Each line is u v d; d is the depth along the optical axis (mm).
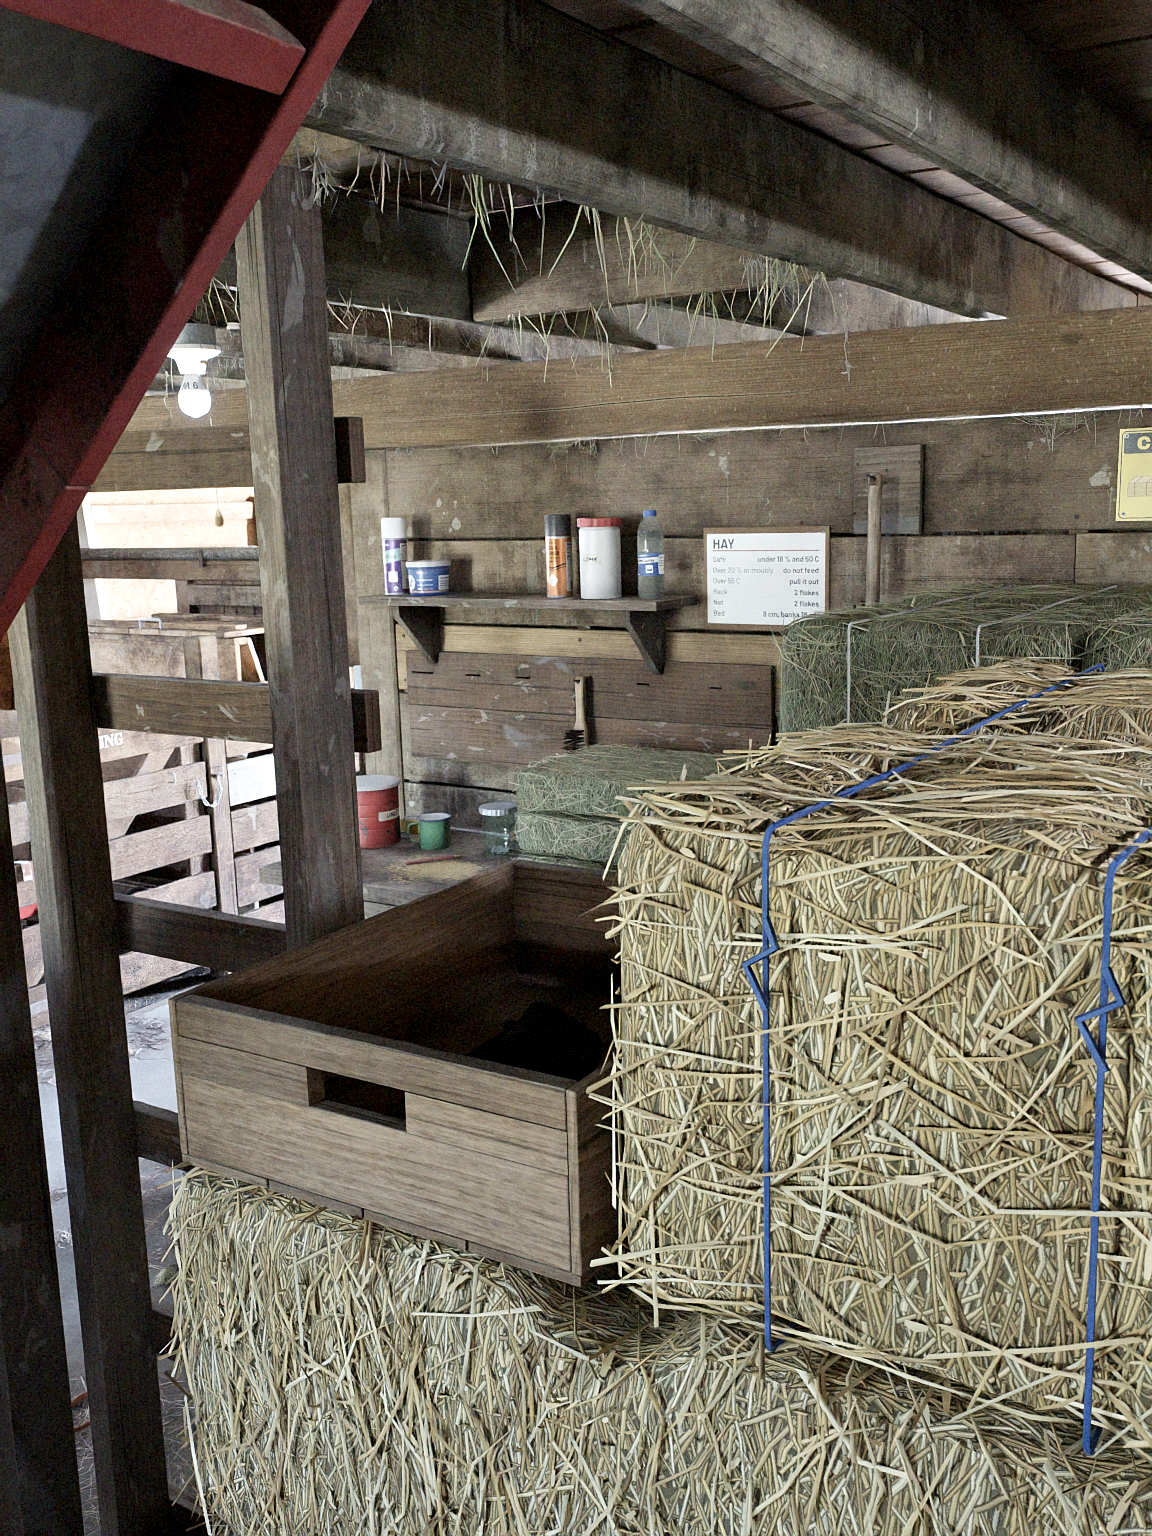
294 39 768
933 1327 857
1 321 898
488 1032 1478
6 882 1955
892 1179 847
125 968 4939
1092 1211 786
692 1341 975
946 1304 848
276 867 3489
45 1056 4650
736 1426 935
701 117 1865
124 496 8081
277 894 5544
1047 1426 862
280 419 1462
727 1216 925
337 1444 1158
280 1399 1186
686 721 3442
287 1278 1153
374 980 1415
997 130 1659
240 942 1761
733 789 945
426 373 3666
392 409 3739
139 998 5167
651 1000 927
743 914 885
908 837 842
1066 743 1101
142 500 8190
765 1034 877
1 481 977
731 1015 898
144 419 4245
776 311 3017
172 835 5069
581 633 3585
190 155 832
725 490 3299
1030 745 1068
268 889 5496
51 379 931
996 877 795
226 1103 1180
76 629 1793
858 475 3100
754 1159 917
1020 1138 802
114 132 834
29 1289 2043
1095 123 2015
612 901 918
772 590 3274
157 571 6508
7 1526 2091
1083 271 3575
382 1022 1431
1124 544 2852
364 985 1402
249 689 1673
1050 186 1860
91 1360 1937
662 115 1781
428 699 3864
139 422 4259
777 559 3254
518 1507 1049
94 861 1845
